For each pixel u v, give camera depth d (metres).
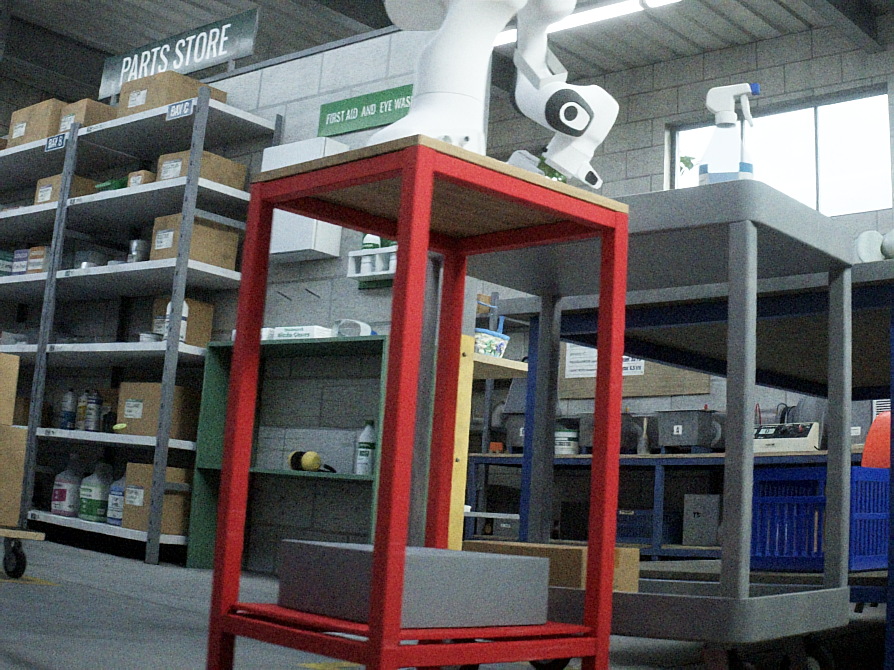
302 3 7.245
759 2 7.447
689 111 8.199
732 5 7.515
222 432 4.684
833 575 1.964
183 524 4.571
